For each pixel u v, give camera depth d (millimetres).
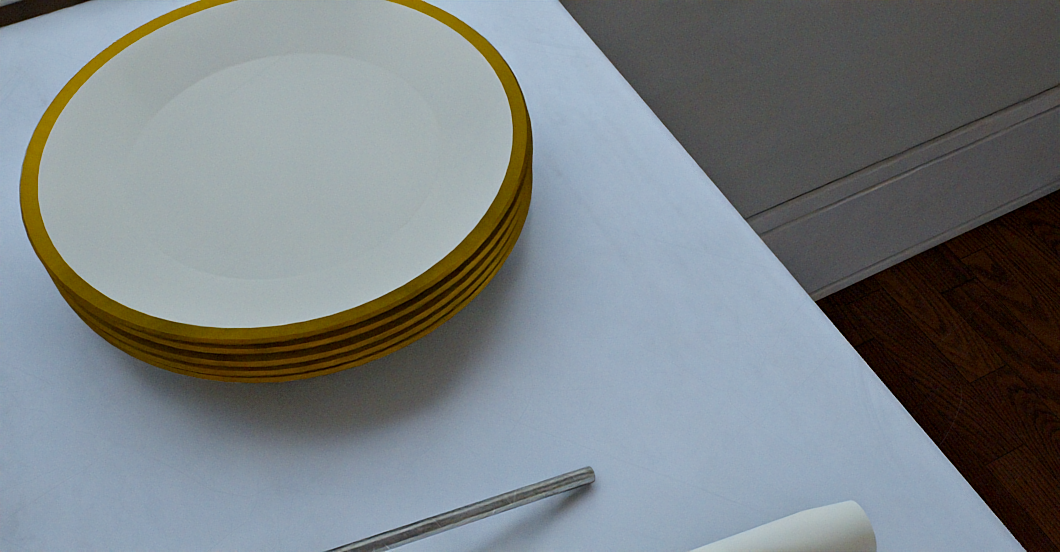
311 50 447
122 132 417
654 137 457
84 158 405
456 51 434
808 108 1007
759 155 1028
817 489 358
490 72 423
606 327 399
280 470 365
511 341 395
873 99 1050
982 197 1321
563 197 438
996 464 1172
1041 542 1117
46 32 505
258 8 452
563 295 408
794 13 888
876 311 1298
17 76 487
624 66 836
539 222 430
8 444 373
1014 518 1134
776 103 975
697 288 409
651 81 866
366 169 408
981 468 1170
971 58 1081
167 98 431
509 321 401
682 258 418
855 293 1315
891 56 1008
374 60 443
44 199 387
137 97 427
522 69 485
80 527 354
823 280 1281
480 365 389
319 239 388
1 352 396
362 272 372
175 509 357
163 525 354
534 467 364
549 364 389
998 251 1351
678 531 349
